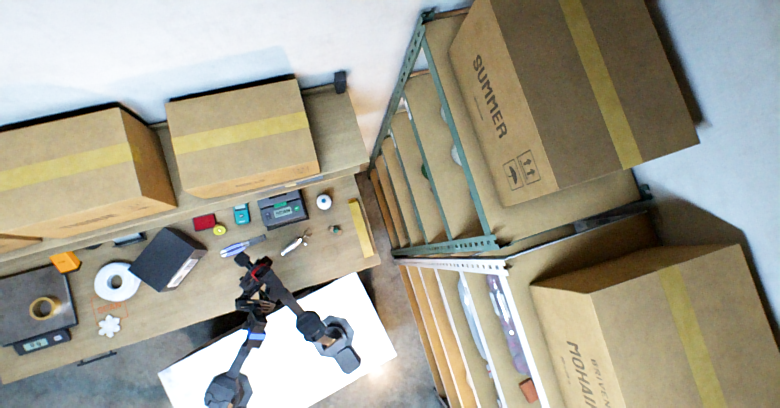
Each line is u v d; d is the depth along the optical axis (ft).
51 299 5.815
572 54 2.740
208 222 6.529
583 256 3.535
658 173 3.484
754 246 2.869
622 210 4.031
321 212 6.869
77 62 2.877
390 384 9.471
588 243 3.560
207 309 6.387
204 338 9.004
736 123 2.747
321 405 9.179
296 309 5.364
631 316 2.610
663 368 2.594
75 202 3.278
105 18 2.552
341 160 4.456
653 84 2.806
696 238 3.306
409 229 7.060
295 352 6.682
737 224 2.942
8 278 5.895
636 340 2.593
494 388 5.626
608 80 2.754
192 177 3.631
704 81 2.875
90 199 3.298
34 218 3.217
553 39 2.734
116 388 8.609
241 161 3.716
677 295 2.680
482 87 3.147
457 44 3.346
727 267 2.768
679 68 3.027
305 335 5.438
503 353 4.497
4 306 5.838
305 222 6.806
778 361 2.727
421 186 5.912
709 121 2.923
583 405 3.018
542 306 3.250
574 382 3.061
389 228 9.519
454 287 5.777
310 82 4.320
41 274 5.966
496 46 2.775
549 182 2.662
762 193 2.715
